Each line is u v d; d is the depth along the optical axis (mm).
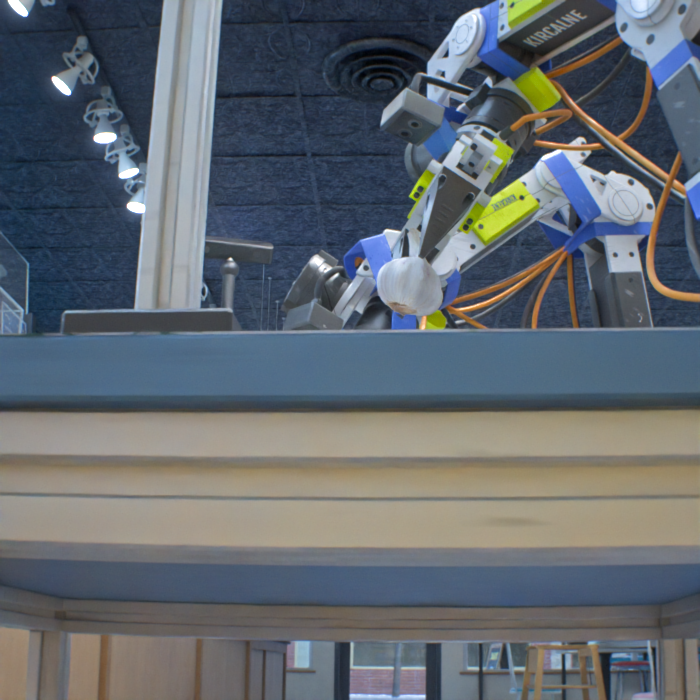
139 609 1403
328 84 4789
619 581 987
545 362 329
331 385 333
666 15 776
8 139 5383
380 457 335
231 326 354
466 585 1030
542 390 327
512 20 934
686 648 1327
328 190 5945
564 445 331
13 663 1951
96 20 4361
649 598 1231
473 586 1042
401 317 1088
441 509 329
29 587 1233
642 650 7553
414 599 1240
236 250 1553
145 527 335
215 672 4181
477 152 851
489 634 1356
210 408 346
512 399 328
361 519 330
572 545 322
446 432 336
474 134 941
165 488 349
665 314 7849
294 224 6403
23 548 347
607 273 1161
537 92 970
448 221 862
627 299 1137
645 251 6685
